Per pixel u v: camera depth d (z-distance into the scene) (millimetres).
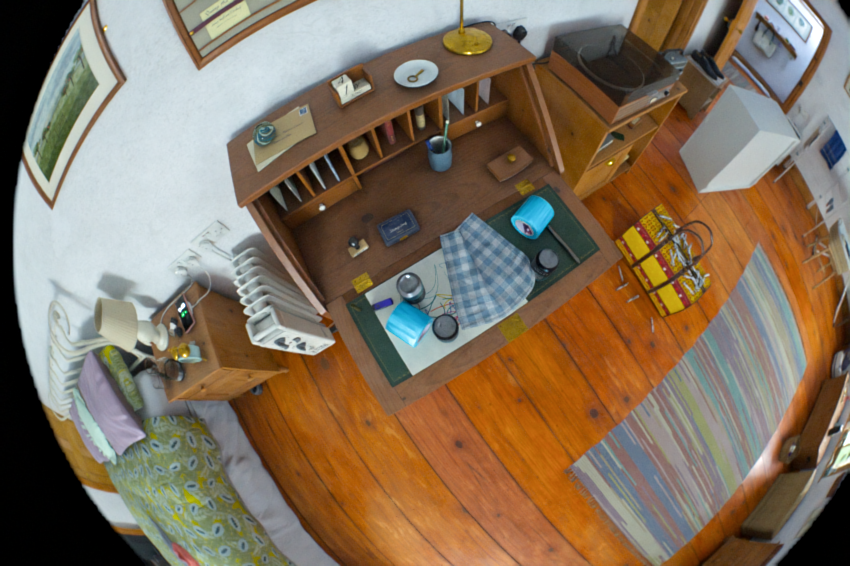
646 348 1478
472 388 1430
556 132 1295
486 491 1236
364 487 1227
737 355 1417
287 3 479
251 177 622
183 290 978
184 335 878
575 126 1164
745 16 1282
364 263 847
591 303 1571
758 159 1465
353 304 743
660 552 936
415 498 1216
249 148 650
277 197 769
